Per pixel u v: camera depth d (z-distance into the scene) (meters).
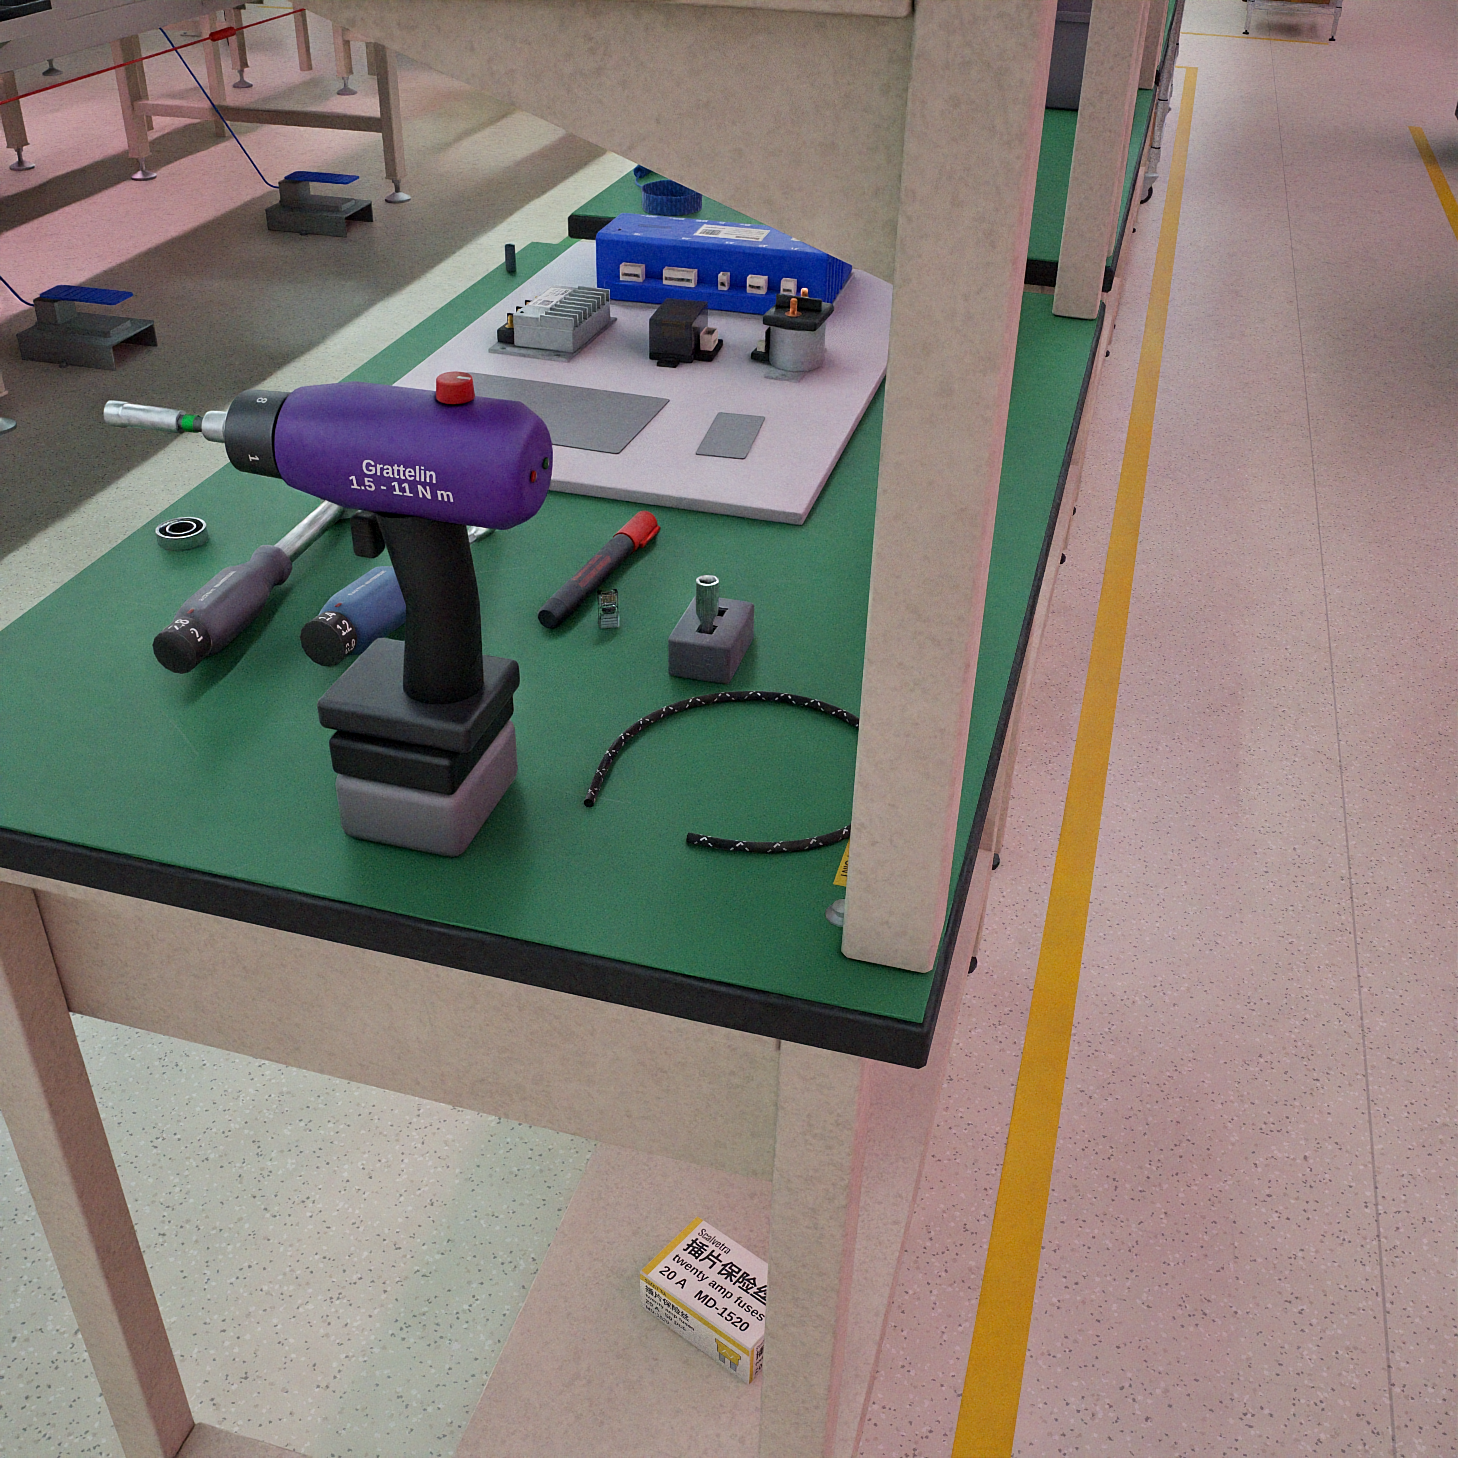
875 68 0.491
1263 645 2.500
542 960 0.679
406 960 0.749
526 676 0.863
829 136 0.506
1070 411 1.205
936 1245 1.509
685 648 0.853
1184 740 2.264
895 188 0.509
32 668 0.863
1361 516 2.916
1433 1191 1.570
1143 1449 1.330
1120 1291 1.466
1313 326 3.838
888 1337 1.422
